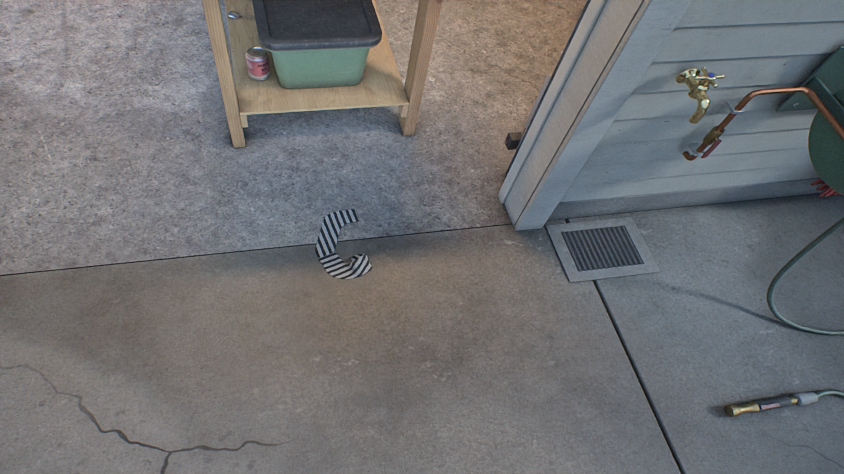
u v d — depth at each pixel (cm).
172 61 241.8
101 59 238.6
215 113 229.1
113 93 229.5
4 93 224.1
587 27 147.2
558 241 211.8
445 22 272.4
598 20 144.2
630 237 215.9
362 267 197.2
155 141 218.9
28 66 232.7
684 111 170.3
